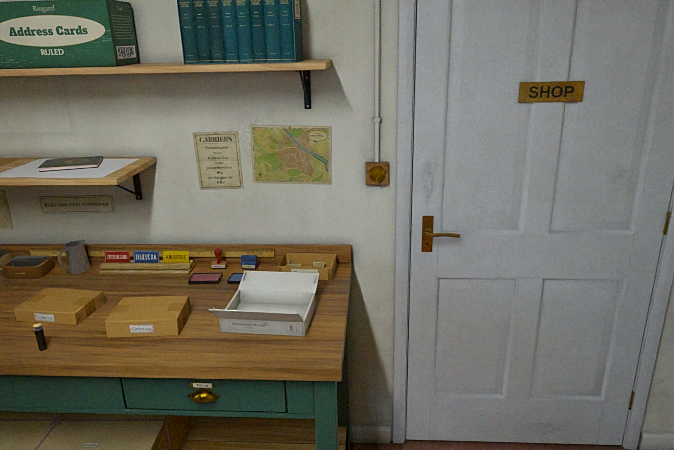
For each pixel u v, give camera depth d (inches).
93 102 76.85
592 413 89.64
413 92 73.52
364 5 70.12
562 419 90.43
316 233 81.59
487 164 76.51
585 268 80.84
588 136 74.27
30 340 62.05
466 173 77.16
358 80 73.44
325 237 81.72
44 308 65.72
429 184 77.91
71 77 75.82
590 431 90.91
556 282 82.37
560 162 76.06
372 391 90.84
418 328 86.20
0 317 67.44
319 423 59.32
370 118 75.11
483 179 77.30
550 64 71.24
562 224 78.99
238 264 81.50
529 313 84.03
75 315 64.65
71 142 79.12
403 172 76.90
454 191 78.20
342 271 78.19
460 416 91.56
